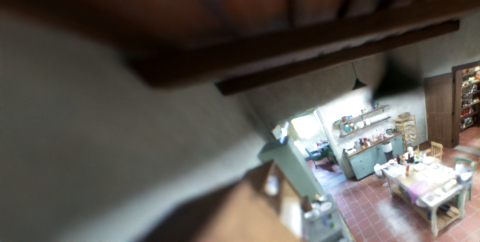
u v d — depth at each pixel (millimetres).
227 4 891
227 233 609
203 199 759
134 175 718
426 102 4682
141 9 749
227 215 655
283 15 1175
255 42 1159
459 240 2431
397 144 4694
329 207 2473
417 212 2857
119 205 621
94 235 527
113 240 561
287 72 2288
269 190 1515
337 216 2302
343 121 4063
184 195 895
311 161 7292
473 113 5385
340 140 4349
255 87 2228
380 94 579
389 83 576
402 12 1494
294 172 2461
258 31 1286
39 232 440
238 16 1023
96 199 572
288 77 2321
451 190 2150
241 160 1700
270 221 955
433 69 4138
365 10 1537
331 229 2118
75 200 526
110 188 621
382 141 4372
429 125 5042
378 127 4694
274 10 1082
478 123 5531
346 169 4834
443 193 2144
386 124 4356
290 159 2354
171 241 514
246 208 810
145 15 789
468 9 1768
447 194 2109
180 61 1046
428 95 4501
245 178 890
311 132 6979
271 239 870
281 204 1348
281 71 2254
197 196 820
